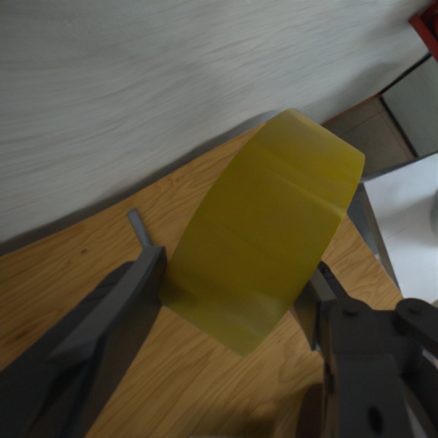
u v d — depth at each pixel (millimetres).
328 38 352
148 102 209
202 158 411
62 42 114
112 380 52
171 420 293
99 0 106
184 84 228
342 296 76
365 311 63
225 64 249
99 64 135
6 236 283
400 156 1516
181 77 214
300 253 69
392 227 624
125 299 53
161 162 369
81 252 298
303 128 98
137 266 64
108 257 306
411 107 1323
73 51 120
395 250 608
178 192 377
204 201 67
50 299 282
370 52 556
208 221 66
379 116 1539
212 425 305
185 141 364
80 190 266
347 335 53
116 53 136
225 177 71
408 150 1555
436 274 634
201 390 307
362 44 468
